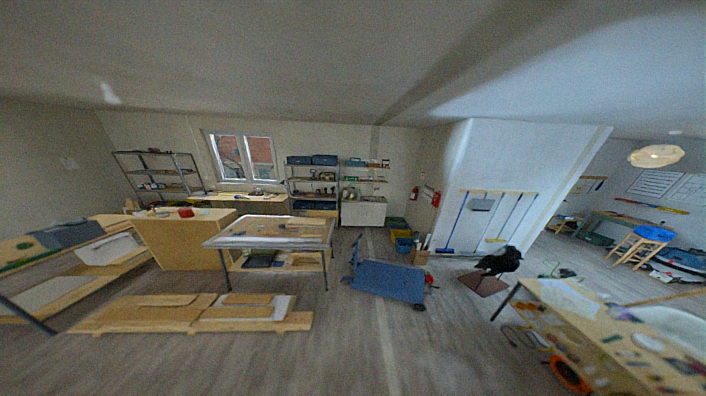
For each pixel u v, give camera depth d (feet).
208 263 7.762
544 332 4.801
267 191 12.540
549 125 6.636
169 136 10.572
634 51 1.911
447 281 8.123
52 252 5.084
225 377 4.501
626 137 10.235
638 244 9.063
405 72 2.755
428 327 6.005
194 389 4.260
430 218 9.359
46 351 4.843
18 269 4.543
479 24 1.617
